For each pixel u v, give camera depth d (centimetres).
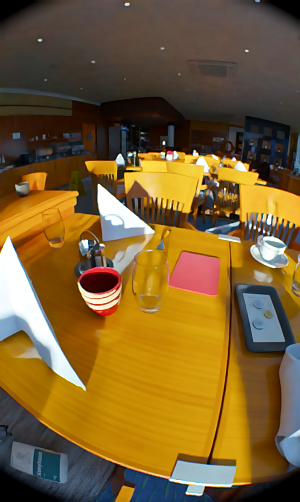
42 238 69.0
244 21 93.1
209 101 537.2
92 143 657.1
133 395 24.0
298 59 128.6
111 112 618.5
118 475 19.8
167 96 528.8
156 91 474.7
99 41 170.2
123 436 17.7
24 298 27.1
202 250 63.6
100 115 636.0
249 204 103.7
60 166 452.1
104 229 65.6
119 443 16.6
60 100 430.4
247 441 15.2
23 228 64.9
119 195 246.5
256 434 15.9
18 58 152.6
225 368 27.8
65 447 25.9
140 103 572.0
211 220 273.7
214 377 26.5
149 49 209.1
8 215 61.3
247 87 327.8
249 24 95.9
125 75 335.4
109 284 42.1
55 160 428.4
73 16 94.0
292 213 95.3
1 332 28.0
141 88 444.9
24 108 331.6
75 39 151.0
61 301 41.4
